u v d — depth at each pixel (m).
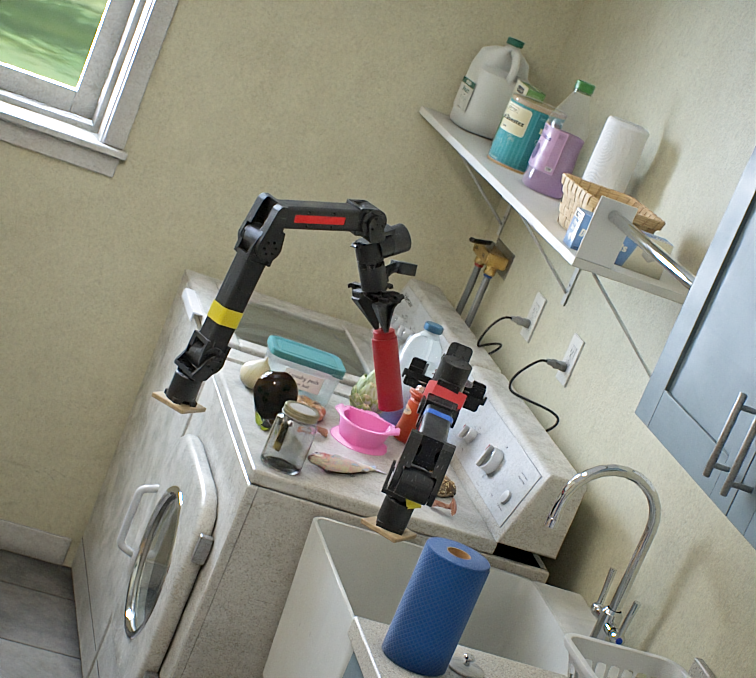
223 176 5.141
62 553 5.386
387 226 4.147
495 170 4.546
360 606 3.947
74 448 5.308
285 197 5.189
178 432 4.612
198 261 5.202
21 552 5.364
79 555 5.293
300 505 3.901
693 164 4.203
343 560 3.913
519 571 4.036
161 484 4.416
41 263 5.128
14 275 5.126
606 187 4.196
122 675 4.190
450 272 5.338
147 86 5.030
